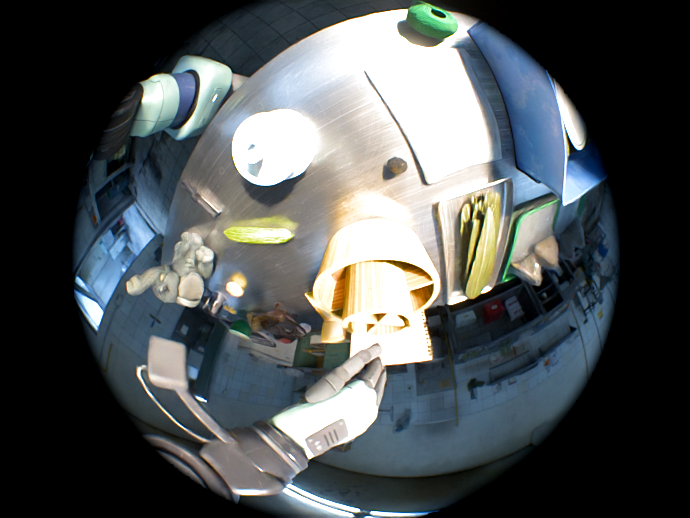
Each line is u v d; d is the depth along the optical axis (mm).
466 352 1395
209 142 184
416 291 337
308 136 188
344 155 220
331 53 99
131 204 891
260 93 139
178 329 2696
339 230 322
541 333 1035
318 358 3012
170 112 88
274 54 360
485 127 140
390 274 258
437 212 274
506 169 180
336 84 139
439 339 1858
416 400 1641
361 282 256
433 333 2015
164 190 960
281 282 469
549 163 75
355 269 287
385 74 116
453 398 1370
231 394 1568
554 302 948
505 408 730
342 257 229
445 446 812
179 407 668
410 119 161
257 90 134
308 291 490
